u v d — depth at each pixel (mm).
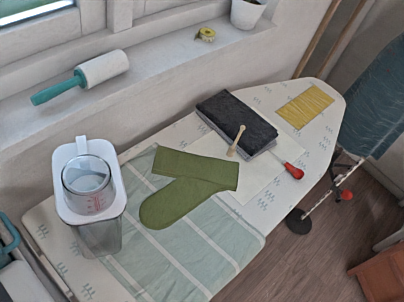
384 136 1539
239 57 926
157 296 586
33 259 617
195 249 650
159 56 690
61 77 605
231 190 743
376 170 2095
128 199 687
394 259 1385
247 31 824
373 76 1391
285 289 1580
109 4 585
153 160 754
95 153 507
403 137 1836
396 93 1333
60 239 614
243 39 800
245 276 1586
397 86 1312
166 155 763
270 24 875
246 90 962
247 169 788
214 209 709
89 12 582
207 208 708
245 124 837
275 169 805
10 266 485
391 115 1430
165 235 656
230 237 678
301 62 1359
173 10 725
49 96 535
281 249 1702
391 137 1552
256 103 936
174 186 719
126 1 587
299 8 961
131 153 756
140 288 589
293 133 893
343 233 1828
